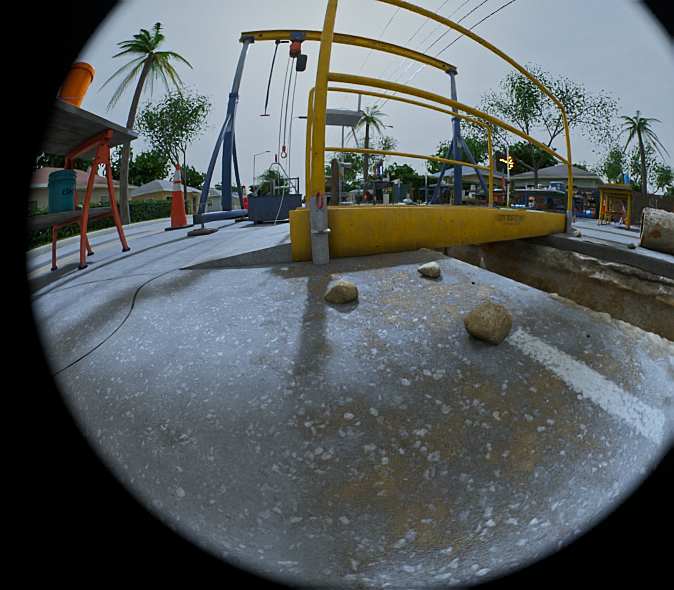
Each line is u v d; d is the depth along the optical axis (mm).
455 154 2953
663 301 349
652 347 91
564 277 1074
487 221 900
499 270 1589
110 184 465
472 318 236
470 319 238
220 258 530
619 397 72
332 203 3311
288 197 2024
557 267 1106
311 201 562
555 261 1131
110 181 461
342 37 1969
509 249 1513
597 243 860
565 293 1055
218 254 604
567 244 1064
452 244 836
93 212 366
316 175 551
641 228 757
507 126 815
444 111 1730
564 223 1324
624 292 639
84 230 276
